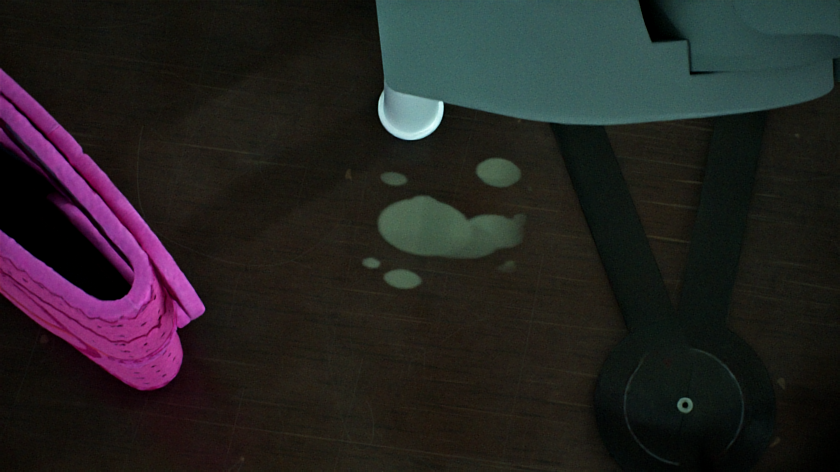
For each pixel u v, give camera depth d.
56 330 0.837
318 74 0.967
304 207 0.952
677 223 0.953
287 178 0.955
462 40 0.542
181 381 0.932
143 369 0.861
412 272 0.945
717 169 0.960
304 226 0.950
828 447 0.930
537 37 0.535
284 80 0.966
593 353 0.938
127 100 0.962
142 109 0.961
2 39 0.968
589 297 0.944
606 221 0.953
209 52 0.969
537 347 0.938
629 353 0.938
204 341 0.936
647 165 0.959
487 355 0.937
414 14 0.546
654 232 0.952
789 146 0.963
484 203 0.954
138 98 0.963
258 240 0.948
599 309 0.943
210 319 0.939
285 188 0.954
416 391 0.933
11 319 0.937
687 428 0.931
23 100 0.734
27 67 0.965
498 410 0.931
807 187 0.958
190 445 0.925
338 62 0.969
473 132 0.962
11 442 0.924
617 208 0.954
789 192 0.958
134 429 0.926
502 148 0.960
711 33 0.529
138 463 0.923
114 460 0.923
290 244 0.948
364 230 0.950
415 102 0.912
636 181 0.958
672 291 0.946
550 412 0.931
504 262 0.947
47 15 0.971
